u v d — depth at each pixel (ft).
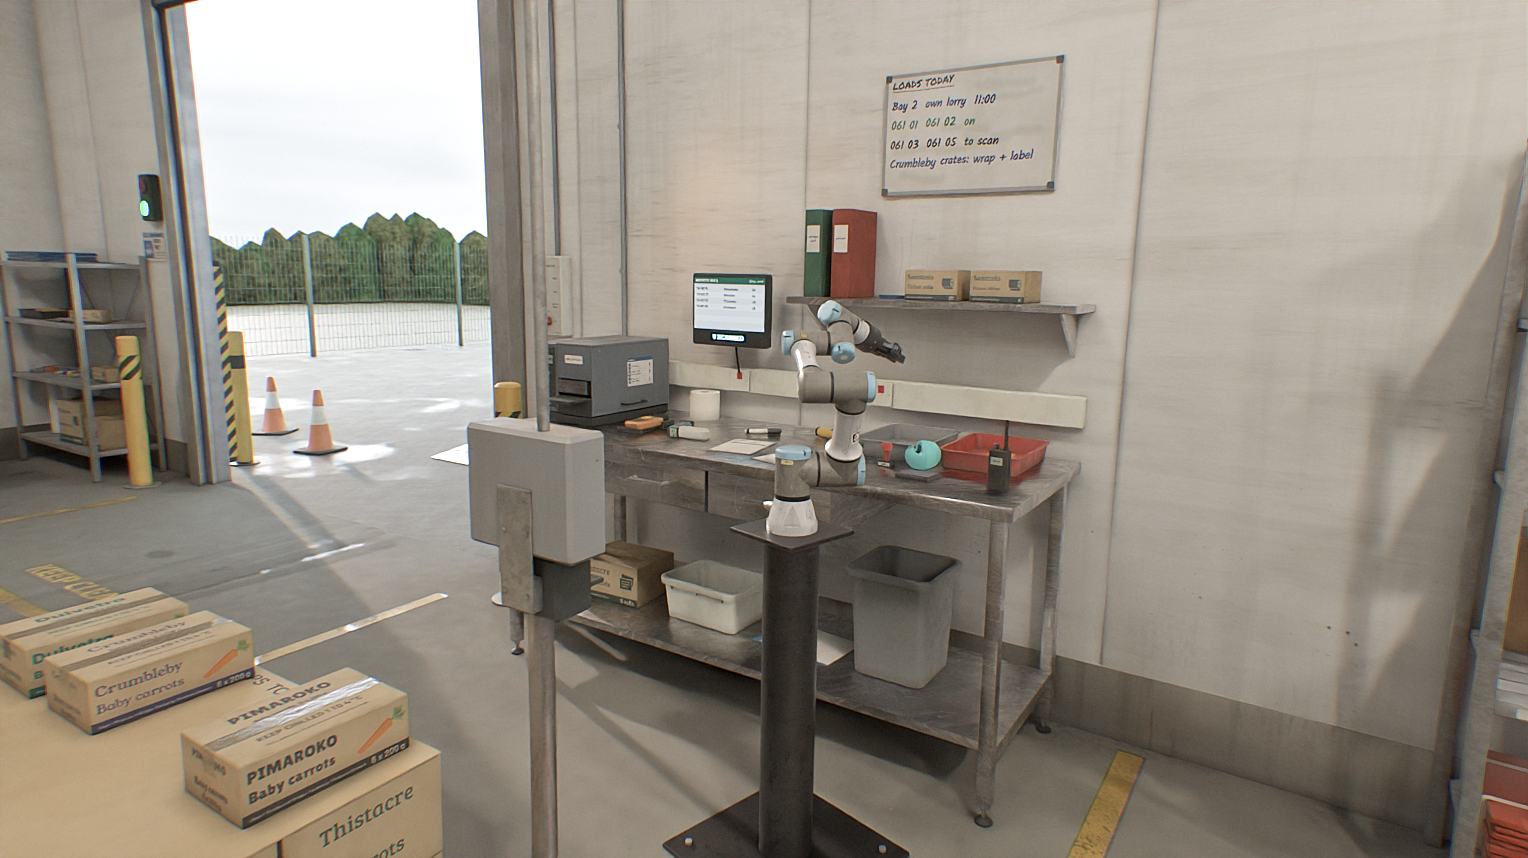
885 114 10.010
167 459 20.933
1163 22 8.432
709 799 8.340
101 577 13.990
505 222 13.244
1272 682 8.650
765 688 7.255
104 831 4.773
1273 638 8.593
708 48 11.258
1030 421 9.434
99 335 22.022
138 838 4.713
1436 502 7.774
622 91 12.041
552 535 4.841
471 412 29.736
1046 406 9.320
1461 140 7.384
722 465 9.006
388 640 11.743
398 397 32.774
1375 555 8.061
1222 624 8.821
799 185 10.788
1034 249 9.341
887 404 10.305
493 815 8.072
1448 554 7.779
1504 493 6.180
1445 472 7.713
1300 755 8.597
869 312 10.489
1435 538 7.812
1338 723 8.398
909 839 7.817
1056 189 9.144
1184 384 8.721
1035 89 9.088
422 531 16.494
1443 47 7.375
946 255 9.877
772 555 7.022
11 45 21.207
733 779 8.666
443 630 12.073
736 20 10.980
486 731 9.496
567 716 9.822
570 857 7.517
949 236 9.830
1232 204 8.307
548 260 12.969
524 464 4.892
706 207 11.593
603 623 10.601
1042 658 9.551
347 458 22.513
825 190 10.602
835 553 11.186
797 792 7.307
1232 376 8.486
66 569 14.337
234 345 21.163
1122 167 8.777
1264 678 8.683
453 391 34.540
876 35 10.003
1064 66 8.935
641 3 11.744
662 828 7.908
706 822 7.935
